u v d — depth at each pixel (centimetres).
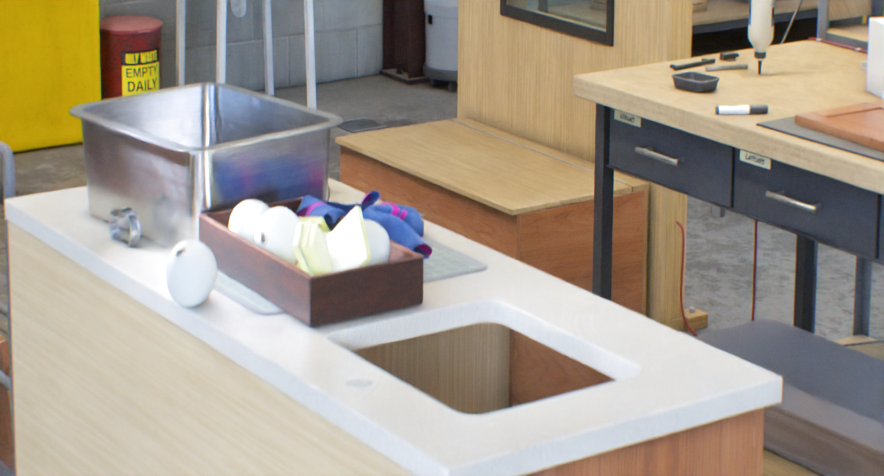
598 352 313.0
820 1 607.1
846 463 506.8
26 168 885.1
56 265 369.8
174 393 334.3
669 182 536.7
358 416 286.1
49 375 377.5
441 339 343.1
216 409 322.3
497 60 749.0
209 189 351.5
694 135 526.6
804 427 517.5
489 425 282.3
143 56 938.4
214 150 348.2
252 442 313.3
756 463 303.0
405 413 286.3
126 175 365.6
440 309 329.3
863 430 510.9
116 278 348.8
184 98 392.0
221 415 321.1
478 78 760.1
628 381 298.9
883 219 474.3
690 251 779.4
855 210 481.5
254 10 1020.1
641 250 684.6
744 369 304.1
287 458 304.5
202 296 326.8
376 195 366.1
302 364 304.4
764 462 523.1
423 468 273.3
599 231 562.1
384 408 288.0
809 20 1221.7
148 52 939.8
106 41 937.0
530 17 728.3
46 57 908.2
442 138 736.8
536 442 276.7
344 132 950.9
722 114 516.5
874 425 514.1
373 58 1065.0
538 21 724.6
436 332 342.3
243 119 389.6
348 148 734.0
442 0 1023.2
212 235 346.1
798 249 610.0
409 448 275.7
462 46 766.8
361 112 988.8
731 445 299.4
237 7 982.2
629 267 682.7
